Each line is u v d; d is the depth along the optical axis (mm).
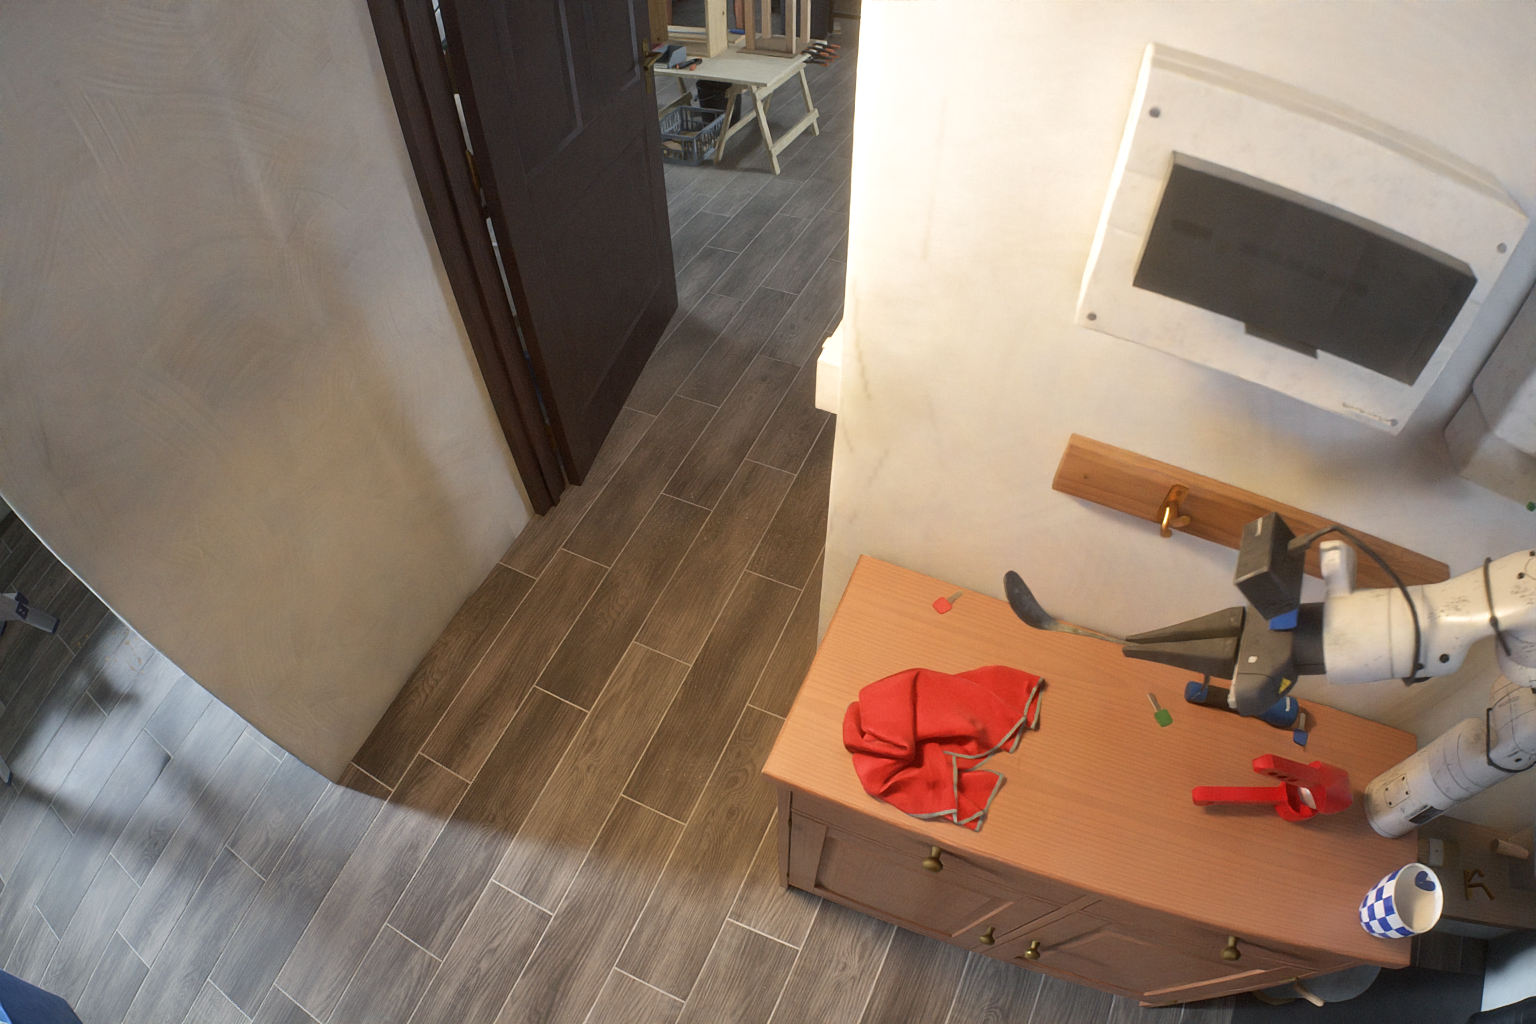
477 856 1524
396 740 1697
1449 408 529
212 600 1160
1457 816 930
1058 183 571
